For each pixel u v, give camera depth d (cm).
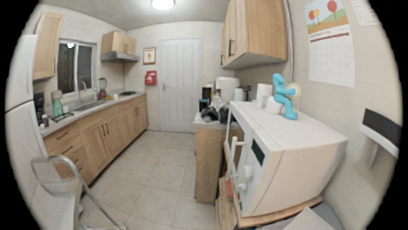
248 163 31.2
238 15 76.0
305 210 24.2
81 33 91.4
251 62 103.0
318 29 31.2
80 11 65.7
